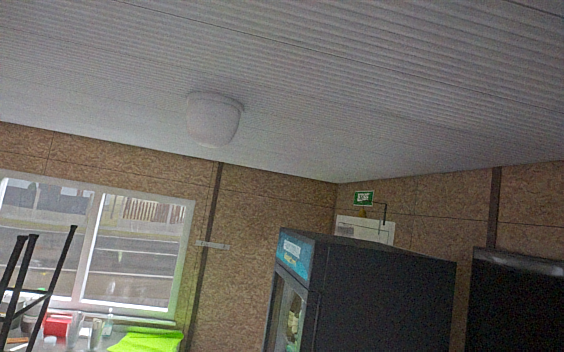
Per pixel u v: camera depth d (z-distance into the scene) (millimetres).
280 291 1752
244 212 2791
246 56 725
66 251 1332
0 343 1007
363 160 1685
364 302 1242
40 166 2544
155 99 1194
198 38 679
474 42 536
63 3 630
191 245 2692
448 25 504
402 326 1260
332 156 1717
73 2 620
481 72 626
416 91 758
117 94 1213
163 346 2372
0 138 2511
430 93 756
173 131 1763
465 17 480
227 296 2708
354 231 2481
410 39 557
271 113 1126
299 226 2865
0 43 895
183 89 1027
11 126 2532
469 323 1252
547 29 476
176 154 2733
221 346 2667
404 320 1264
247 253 2767
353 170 2063
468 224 1437
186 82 958
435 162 1455
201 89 998
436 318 1288
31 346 1252
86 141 2618
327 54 656
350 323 1225
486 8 454
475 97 738
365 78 735
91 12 646
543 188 1145
